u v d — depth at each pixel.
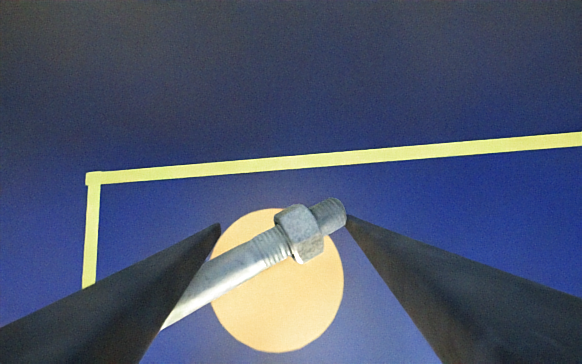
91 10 0.322
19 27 0.327
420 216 0.246
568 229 0.233
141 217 0.269
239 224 0.259
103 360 0.051
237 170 0.269
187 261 0.097
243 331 0.241
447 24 0.279
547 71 0.261
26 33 0.324
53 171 0.287
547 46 0.265
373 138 0.263
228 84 0.288
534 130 0.251
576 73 0.258
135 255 0.262
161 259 0.090
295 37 0.291
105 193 0.277
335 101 0.274
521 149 0.249
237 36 0.298
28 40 0.322
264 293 0.245
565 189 0.240
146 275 0.077
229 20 0.303
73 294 0.068
